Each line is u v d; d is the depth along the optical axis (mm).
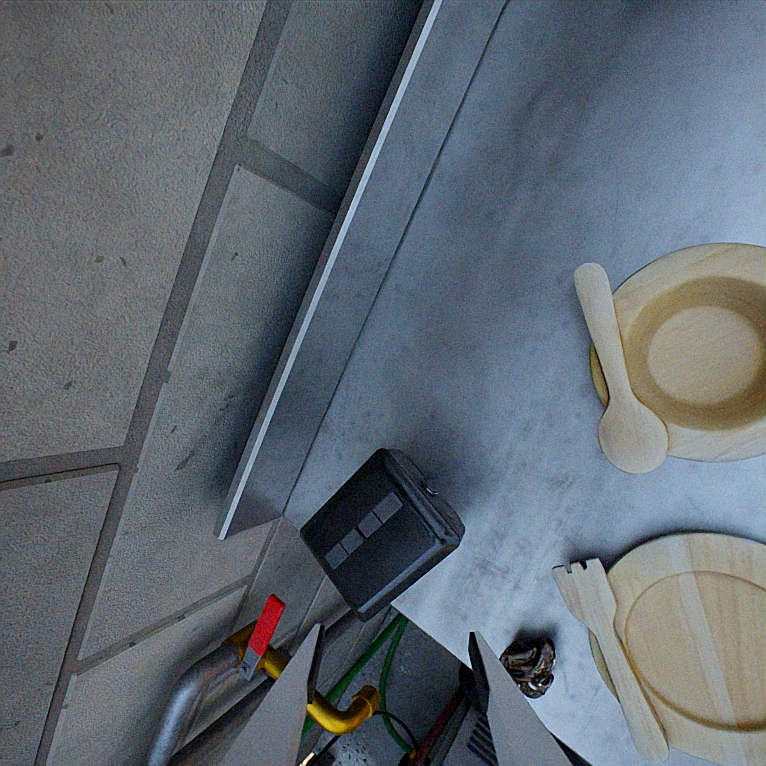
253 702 620
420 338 337
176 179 227
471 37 289
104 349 240
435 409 333
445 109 305
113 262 222
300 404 339
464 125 317
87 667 355
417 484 276
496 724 150
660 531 268
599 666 274
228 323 302
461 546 326
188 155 226
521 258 301
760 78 239
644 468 241
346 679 912
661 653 265
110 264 221
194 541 390
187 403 307
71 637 326
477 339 317
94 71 178
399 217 324
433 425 334
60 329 217
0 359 202
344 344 348
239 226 271
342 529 293
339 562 292
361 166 276
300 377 322
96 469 272
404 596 349
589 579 270
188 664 488
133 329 249
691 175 256
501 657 288
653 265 239
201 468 351
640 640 270
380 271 339
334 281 300
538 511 301
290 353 305
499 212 307
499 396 311
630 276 245
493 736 152
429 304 333
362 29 272
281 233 301
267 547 513
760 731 238
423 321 335
